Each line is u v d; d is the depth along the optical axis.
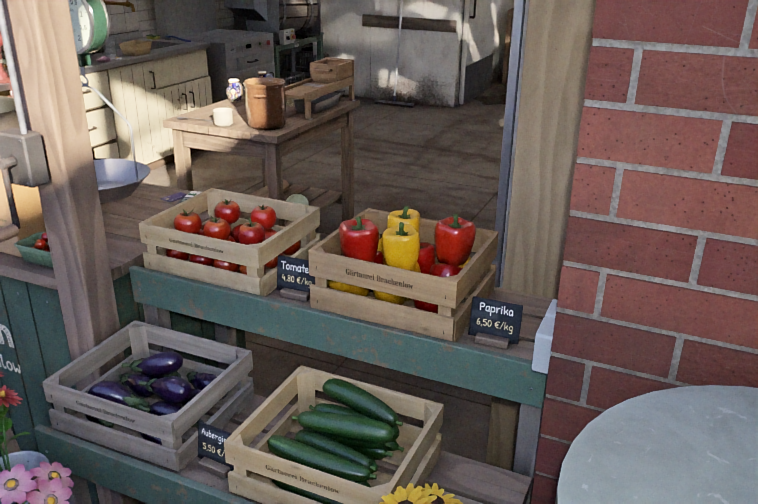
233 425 1.587
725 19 0.888
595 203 1.044
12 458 1.449
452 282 1.393
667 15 0.913
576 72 1.859
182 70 5.518
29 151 1.420
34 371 2.036
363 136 6.495
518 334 1.446
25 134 1.415
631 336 1.098
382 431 1.369
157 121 5.335
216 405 1.641
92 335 1.668
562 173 1.975
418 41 7.511
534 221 2.062
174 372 1.693
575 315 1.130
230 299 1.614
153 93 5.242
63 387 1.490
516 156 2.011
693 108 0.942
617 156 1.006
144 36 6.028
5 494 1.087
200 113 3.848
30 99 1.460
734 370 1.050
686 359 1.074
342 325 1.508
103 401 1.448
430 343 1.431
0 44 4.089
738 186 0.955
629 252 1.050
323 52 8.013
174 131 3.730
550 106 1.920
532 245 2.092
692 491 0.748
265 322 1.596
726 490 0.748
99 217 1.619
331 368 3.042
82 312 1.649
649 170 1.000
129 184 1.915
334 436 1.423
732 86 0.913
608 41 0.959
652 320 1.074
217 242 1.611
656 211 1.012
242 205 1.903
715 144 0.948
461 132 6.677
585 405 1.183
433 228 1.689
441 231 1.537
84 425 1.504
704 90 0.928
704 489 0.750
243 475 1.366
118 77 4.898
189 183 3.858
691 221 0.997
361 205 4.857
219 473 1.433
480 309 1.462
